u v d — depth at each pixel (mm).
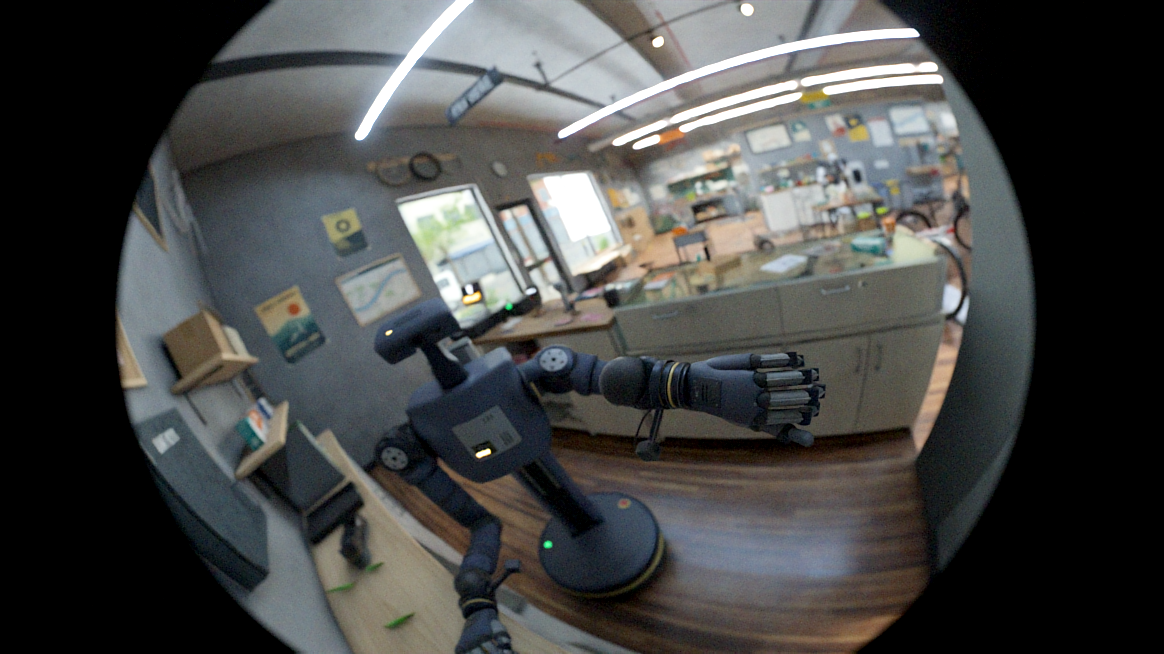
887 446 852
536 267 5168
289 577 288
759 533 879
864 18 1415
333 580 395
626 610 765
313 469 802
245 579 145
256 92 992
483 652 182
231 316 1557
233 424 684
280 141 1808
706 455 1443
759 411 234
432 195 3656
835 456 1006
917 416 773
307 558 445
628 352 1459
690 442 1587
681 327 1250
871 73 3804
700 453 1476
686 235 3266
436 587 394
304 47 939
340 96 1821
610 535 970
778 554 742
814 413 220
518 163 5025
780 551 750
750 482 1151
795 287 916
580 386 640
